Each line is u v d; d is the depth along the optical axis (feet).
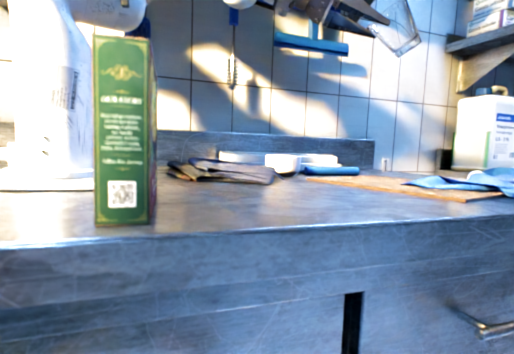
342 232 0.856
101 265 0.661
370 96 3.597
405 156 3.859
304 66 3.286
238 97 3.088
